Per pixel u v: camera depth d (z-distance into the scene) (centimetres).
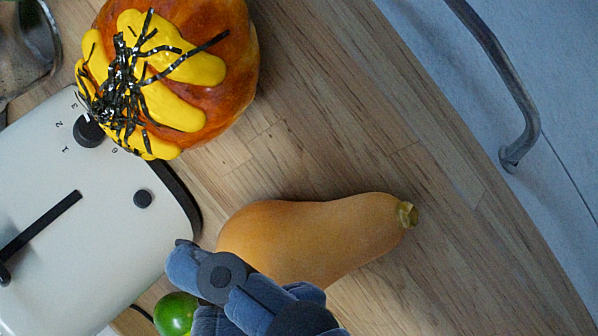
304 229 26.5
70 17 35.6
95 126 33.7
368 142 25.9
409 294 30.4
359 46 24.1
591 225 40.9
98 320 30.8
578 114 47.4
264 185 32.4
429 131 24.7
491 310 27.4
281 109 28.1
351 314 35.0
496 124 36.5
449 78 35.0
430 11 37.0
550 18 52.6
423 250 27.8
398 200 25.8
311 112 27.0
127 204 33.8
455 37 37.7
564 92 47.0
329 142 27.4
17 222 28.7
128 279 32.5
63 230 30.4
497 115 37.1
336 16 23.9
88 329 30.1
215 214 37.6
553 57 48.6
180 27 22.3
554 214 37.2
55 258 29.3
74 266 29.9
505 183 27.1
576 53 53.8
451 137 25.6
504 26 43.9
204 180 36.0
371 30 25.1
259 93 28.4
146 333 62.6
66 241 30.2
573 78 50.1
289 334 13.8
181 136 24.8
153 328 63.5
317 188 29.8
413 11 35.6
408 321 32.0
